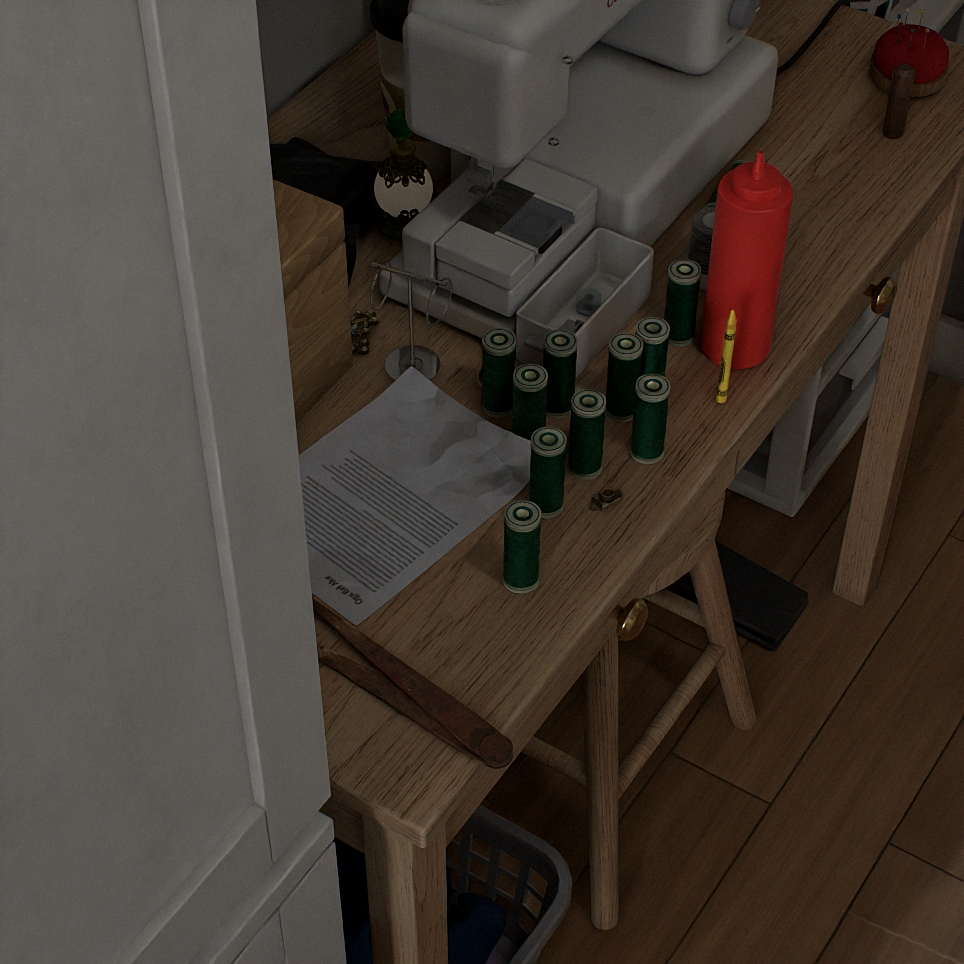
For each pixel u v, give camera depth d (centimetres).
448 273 150.9
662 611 231.2
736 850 208.4
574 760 193.3
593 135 159.0
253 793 107.7
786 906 203.8
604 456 145.8
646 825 210.6
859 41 183.2
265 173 81.4
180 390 84.2
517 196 153.6
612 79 164.4
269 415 90.1
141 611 89.1
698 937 201.2
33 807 88.0
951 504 243.1
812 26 184.9
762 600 228.3
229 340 84.4
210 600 94.3
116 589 86.4
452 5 137.0
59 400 76.8
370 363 152.7
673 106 161.8
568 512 141.9
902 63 168.6
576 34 141.4
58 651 84.4
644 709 221.3
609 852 195.6
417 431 147.5
